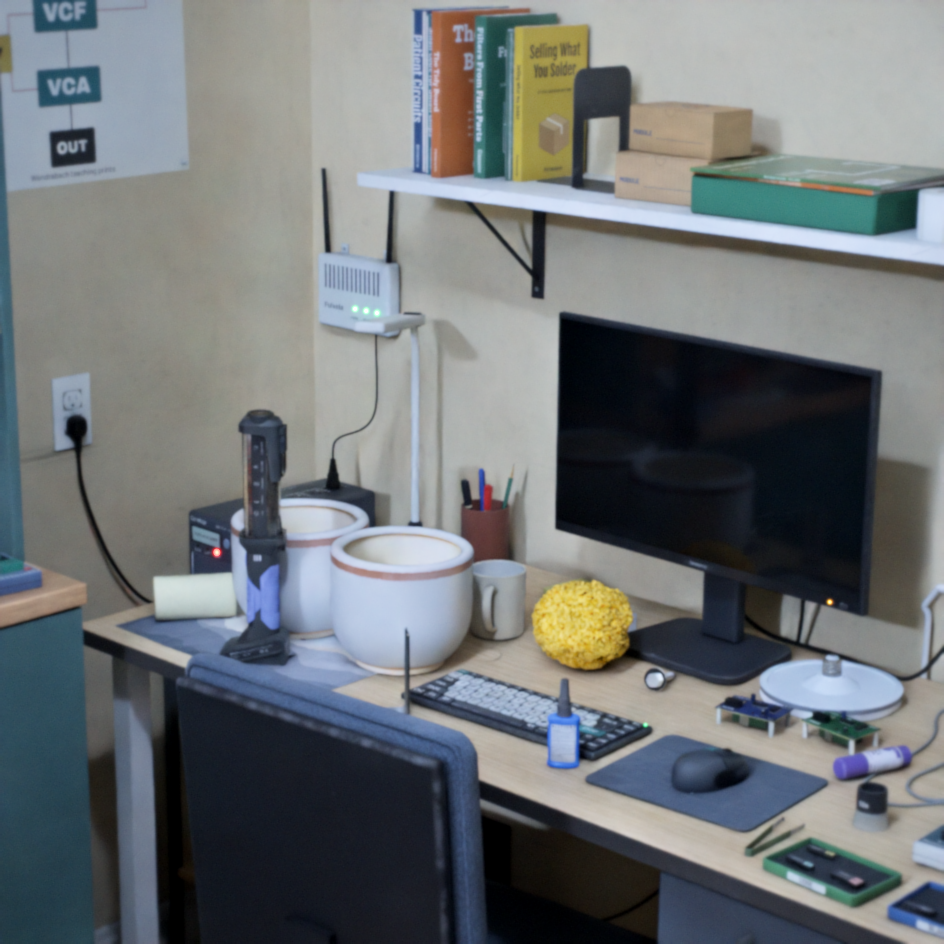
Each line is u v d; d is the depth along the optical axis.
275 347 3.588
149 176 3.329
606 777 2.534
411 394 3.379
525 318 3.303
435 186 3.036
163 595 3.047
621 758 2.591
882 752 2.555
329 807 2.358
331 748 2.328
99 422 3.346
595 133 3.140
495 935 2.748
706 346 2.838
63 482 3.316
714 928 2.360
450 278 3.399
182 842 3.641
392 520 3.597
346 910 2.389
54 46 3.157
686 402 2.880
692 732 2.684
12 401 2.885
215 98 3.397
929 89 2.747
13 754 2.832
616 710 2.755
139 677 3.080
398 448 3.555
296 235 3.576
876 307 2.861
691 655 2.918
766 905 2.265
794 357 2.739
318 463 3.701
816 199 2.618
